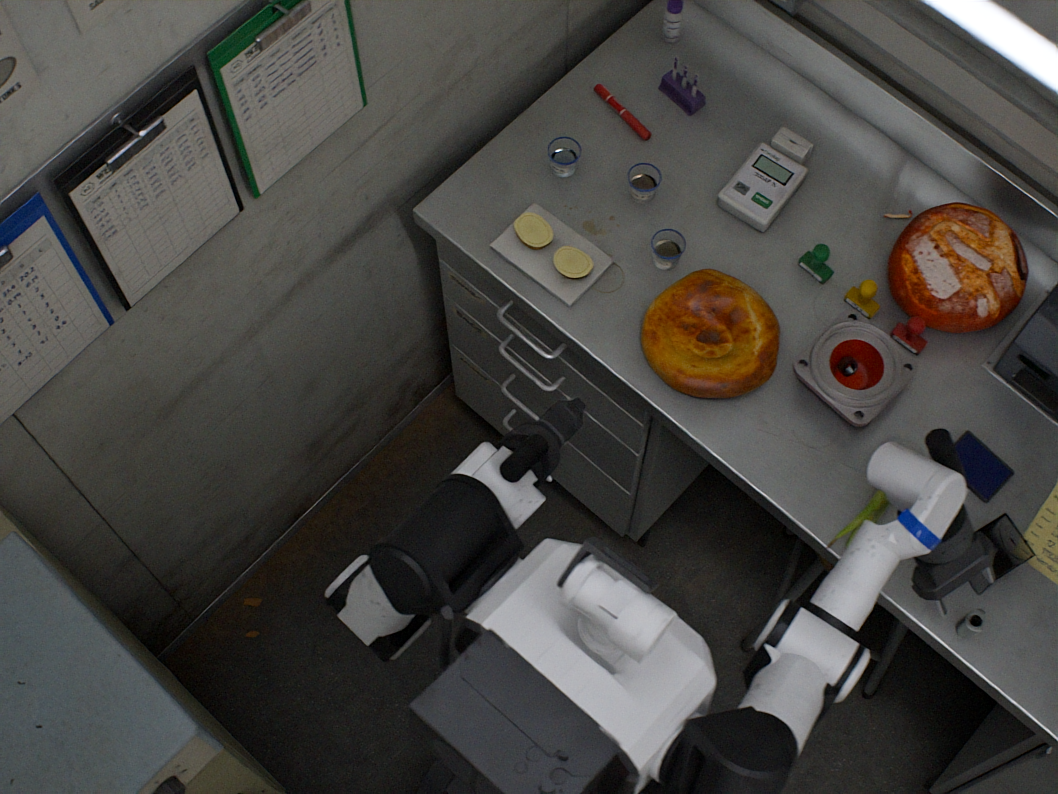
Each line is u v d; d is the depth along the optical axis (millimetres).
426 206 2236
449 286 2453
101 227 1673
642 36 2378
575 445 2586
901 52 2104
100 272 1775
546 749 1428
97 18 1447
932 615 1958
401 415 2997
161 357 2043
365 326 2547
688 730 1458
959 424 2079
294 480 2766
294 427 2596
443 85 2167
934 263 2081
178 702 1542
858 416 2085
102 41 1483
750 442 2068
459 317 2537
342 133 2026
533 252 2187
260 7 1657
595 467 2594
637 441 2330
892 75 2217
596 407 2355
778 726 1507
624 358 2125
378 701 2810
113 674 1512
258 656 2847
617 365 2120
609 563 1408
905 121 2227
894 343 2069
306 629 2871
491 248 2198
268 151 1858
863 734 2777
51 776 1465
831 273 2166
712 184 2253
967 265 2075
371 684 2824
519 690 1457
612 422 2351
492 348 2528
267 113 1795
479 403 2842
